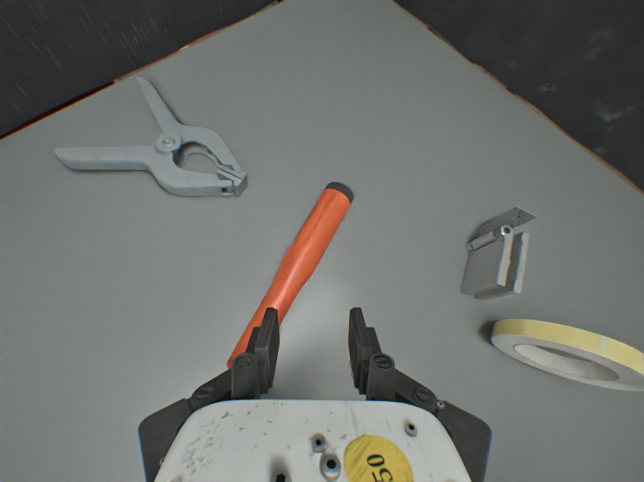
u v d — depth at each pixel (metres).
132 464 0.271
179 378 0.298
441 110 0.462
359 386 0.151
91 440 0.273
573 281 0.384
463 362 0.334
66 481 0.261
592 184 0.444
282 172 0.393
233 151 0.396
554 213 0.418
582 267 0.393
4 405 0.275
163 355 0.304
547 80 0.451
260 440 0.092
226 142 0.400
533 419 0.321
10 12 0.298
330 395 0.308
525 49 0.445
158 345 0.306
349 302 0.343
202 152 0.382
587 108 0.434
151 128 0.394
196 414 0.104
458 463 0.087
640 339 0.366
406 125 0.444
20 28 0.312
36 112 0.379
